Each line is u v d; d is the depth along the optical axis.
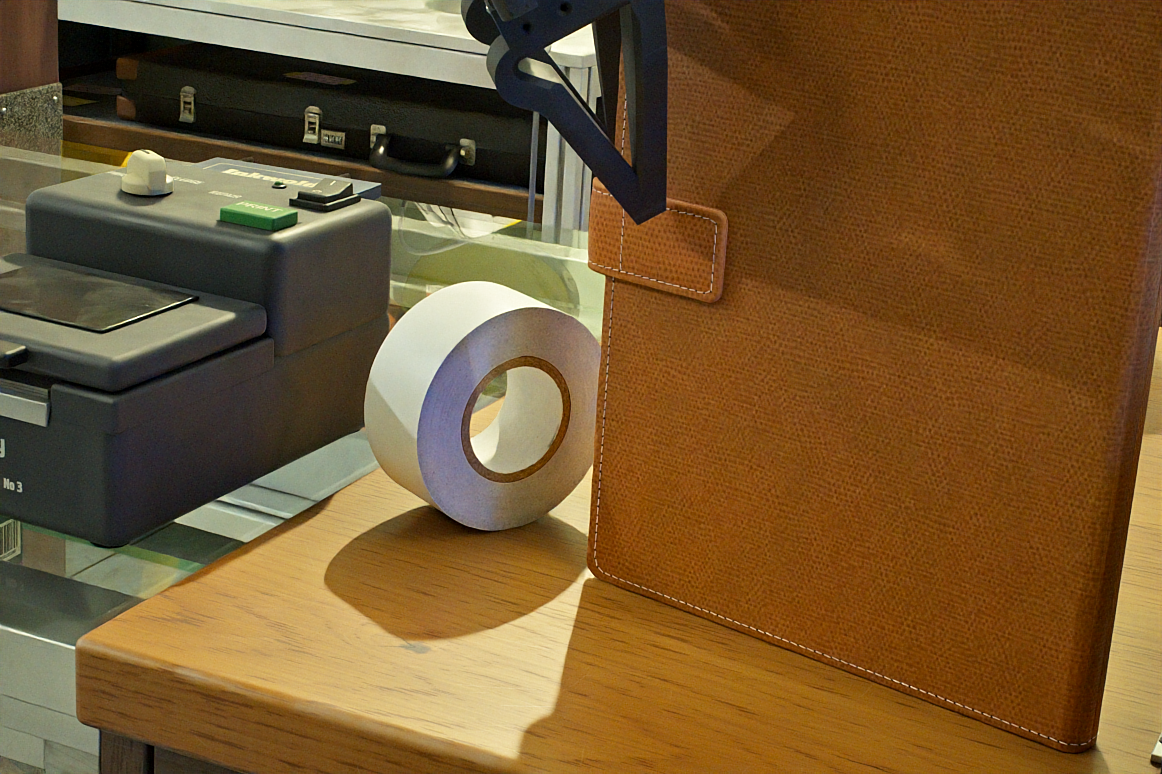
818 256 0.639
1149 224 0.572
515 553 0.738
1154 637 0.704
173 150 3.311
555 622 0.686
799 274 0.644
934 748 0.620
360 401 0.828
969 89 0.596
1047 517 0.609
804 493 0.660
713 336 0.669
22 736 0.699
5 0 1.922
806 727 0.627
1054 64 0.579
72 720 0.682
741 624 0.686
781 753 0.611
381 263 0.822
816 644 0.669
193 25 2.612
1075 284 0.588
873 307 0.630
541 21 0.611
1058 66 0.578
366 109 3.234
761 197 0.647
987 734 0.630
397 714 0.619
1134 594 0.737
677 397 0.683
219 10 2.586
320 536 0.742
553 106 0.623
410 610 0.688
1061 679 0.617
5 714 0.694
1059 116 0.581
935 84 0.602
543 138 3.119
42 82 1.990
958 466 0.624
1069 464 0.601
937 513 0.631
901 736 0.626
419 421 0.722
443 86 3.345
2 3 1.920
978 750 0.620
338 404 0.814
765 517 0.671
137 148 3.339
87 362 0.694
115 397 0.694
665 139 0.645
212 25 2.599
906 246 0.619
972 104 0.596
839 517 0.654
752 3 0.635
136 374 0.699
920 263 0.617
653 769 0.597
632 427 0.698
